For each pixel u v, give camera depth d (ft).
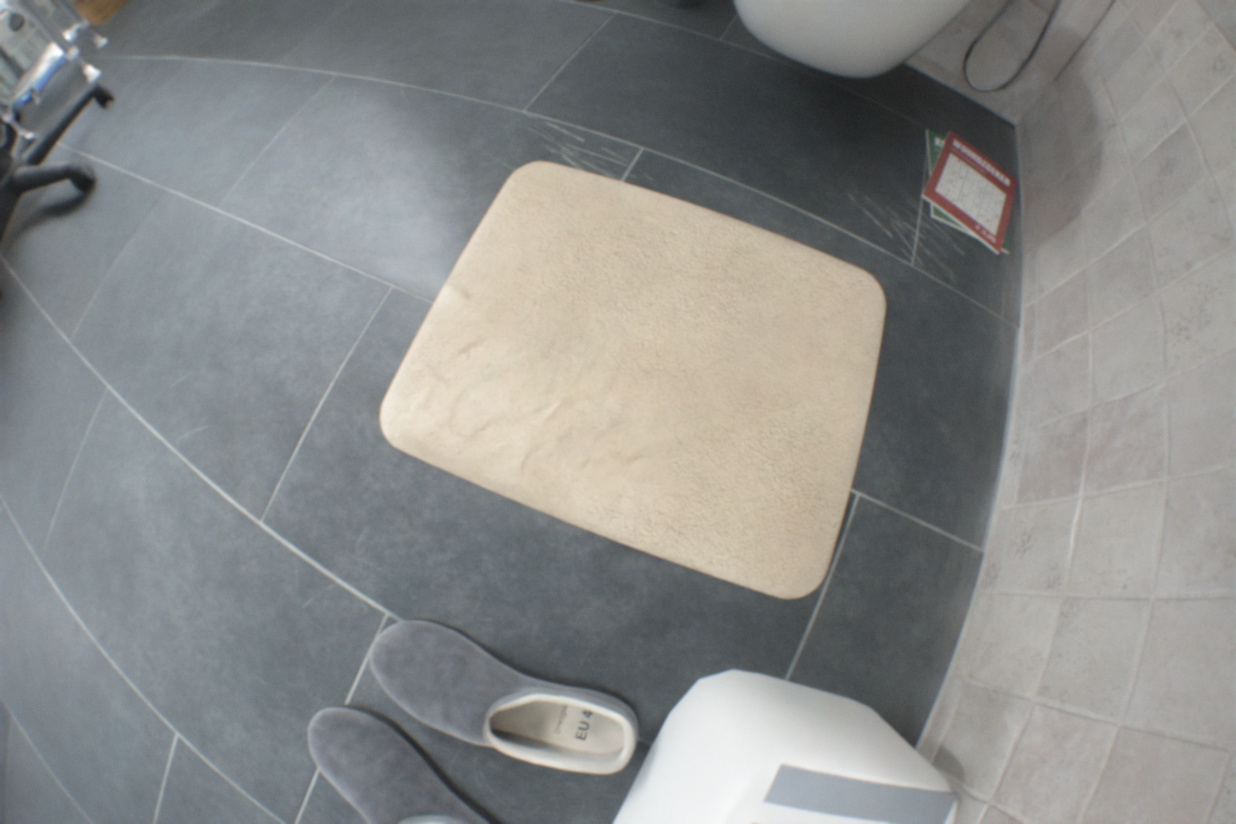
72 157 2.262
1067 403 1.397
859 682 1.436
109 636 1.378
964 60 2.055
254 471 1.624
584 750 1.330
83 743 1.193
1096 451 1.173
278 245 1.918
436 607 1.510
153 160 2.152
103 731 1.233
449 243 1.904
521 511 1.610
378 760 1.201
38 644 1.308
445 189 1.988
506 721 1.365
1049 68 1.822
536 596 1.530
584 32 2.340
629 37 2.326
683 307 1.757
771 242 1.848
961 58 2.135
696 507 1.558
